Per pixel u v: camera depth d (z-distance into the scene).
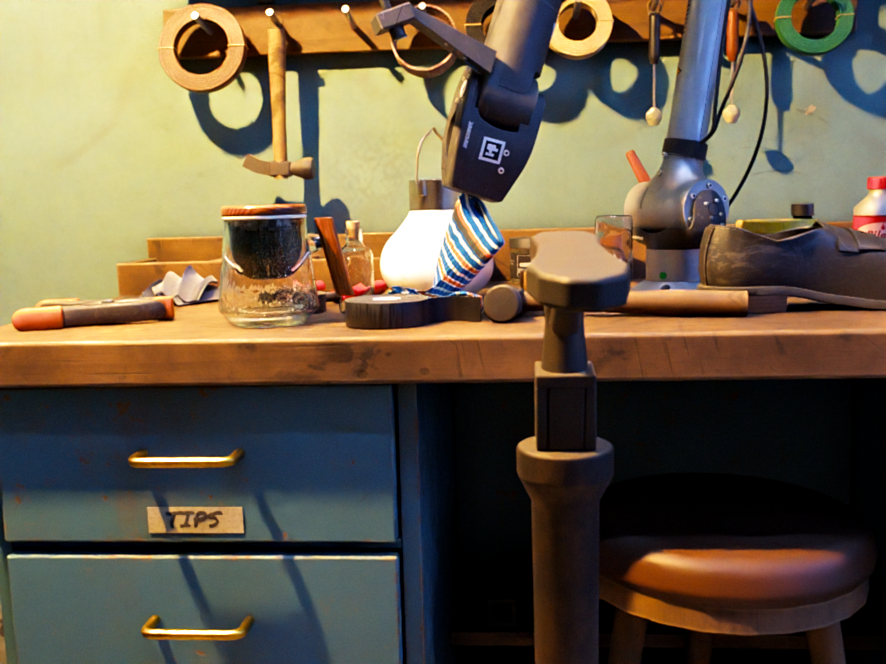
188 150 1.418
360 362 0.867
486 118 0.952
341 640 0.932
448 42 0.917
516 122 0.955
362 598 0.924
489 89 0.937
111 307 0.989
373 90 1.384
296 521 0.917
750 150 1.356
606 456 0.642
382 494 0.907
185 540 0.929
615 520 0.988
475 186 0.965
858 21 1.320
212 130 1.411
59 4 1.401
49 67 1.416
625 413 1.391
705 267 0.963
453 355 0.859
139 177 1.430
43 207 1.448
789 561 0.874
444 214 1.114
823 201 1.358
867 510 1.316
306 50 1.360
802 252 0.945
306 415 0.901
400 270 1.100
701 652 1.158
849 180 1.351
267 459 0.911
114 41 1.403
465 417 1.410
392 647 0.929
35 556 0.945
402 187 1.402
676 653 1.474
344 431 0.901
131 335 0.913
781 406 1.372
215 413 0.908
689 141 1.052
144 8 1.392
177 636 0.905
